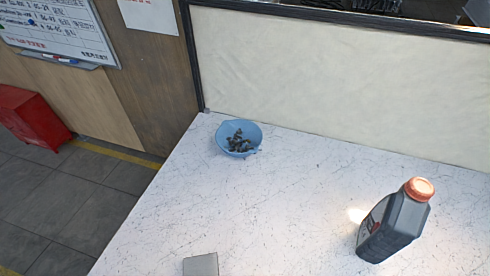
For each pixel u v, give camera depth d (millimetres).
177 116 1589
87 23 1232
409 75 887
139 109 1667
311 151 1172
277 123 1279
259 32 944
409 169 1104
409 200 637
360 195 1011
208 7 935
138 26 1160
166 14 1066
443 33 737
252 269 816
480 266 829
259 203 982
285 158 1141
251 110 1268
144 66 1348
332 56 924
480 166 1081
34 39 1454
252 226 917
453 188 1038
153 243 871
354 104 1045
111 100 1694
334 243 877
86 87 1675
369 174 1084
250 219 936
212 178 1061
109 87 1592
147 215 943
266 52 997
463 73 828
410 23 742
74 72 1593
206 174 1075
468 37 722
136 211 954
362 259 841
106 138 2155
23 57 1651
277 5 838
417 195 621
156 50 1237
